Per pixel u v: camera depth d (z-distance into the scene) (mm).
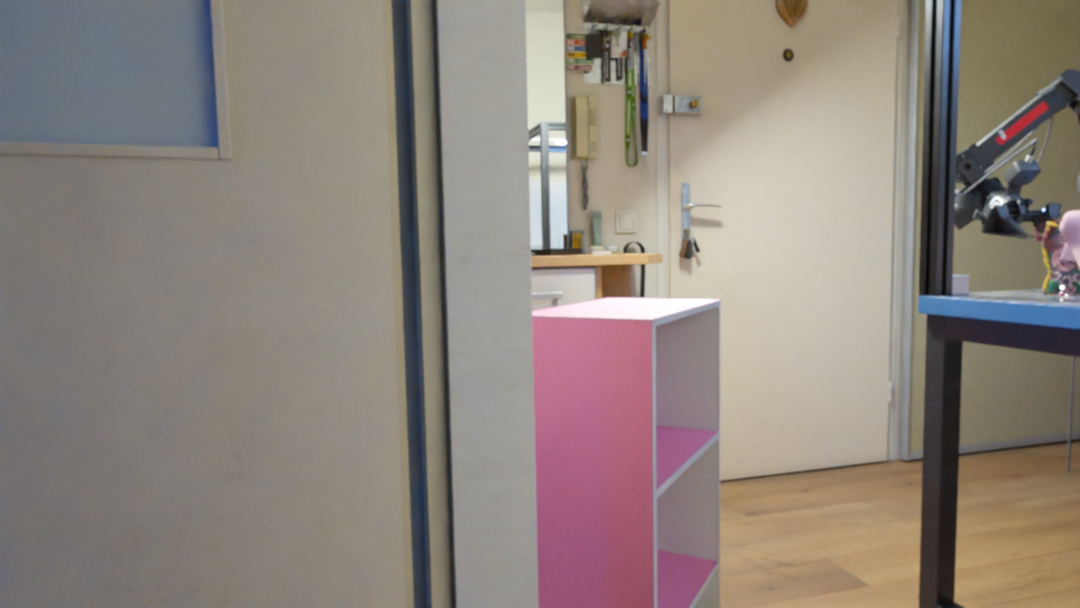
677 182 2537
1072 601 1748
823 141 2689
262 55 709
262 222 721
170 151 685
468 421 809
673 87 2504
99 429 685
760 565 1980
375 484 781
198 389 712
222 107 698
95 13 674
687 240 2522
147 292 690
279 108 719
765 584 1868
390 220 765
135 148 675
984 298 1200
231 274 715
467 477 814
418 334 842
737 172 2600
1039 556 2000
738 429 2686
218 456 723
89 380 679
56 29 664
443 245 786
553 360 1098
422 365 813
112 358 684
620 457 1057
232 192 709
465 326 800
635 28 2439
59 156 657
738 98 2577
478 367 808
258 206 719
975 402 2958
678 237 2555
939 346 1283
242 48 703
